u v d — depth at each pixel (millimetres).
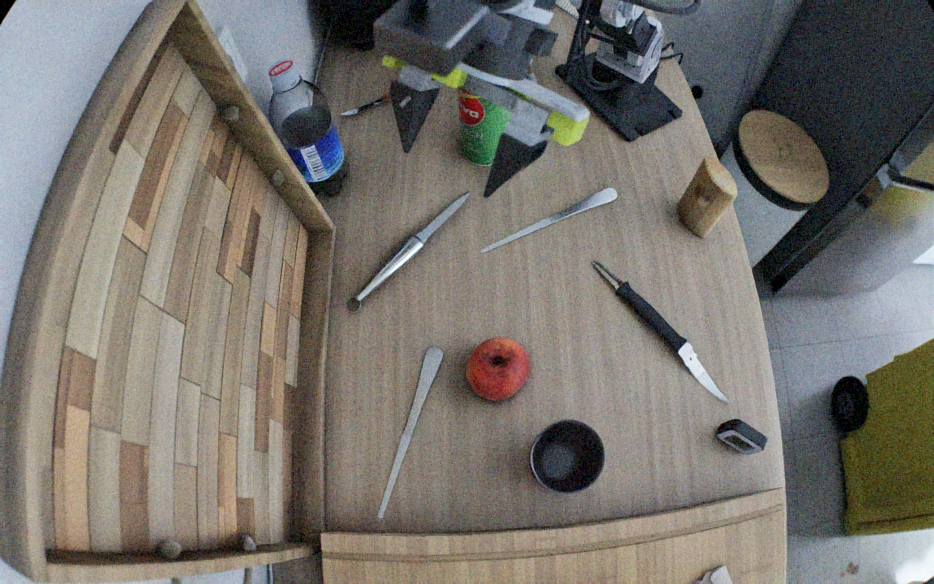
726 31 1221
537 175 664
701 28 1229
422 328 589
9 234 170
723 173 539
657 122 691
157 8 258
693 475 519
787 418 1417
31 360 160
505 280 609
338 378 569
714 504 458
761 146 1069
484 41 305
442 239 631
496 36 286
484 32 259
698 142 690
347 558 449
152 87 289
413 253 611
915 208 916
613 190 650
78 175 198
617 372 566
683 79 743
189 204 356
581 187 657
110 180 254
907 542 1179
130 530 241
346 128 703
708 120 1641
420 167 672
